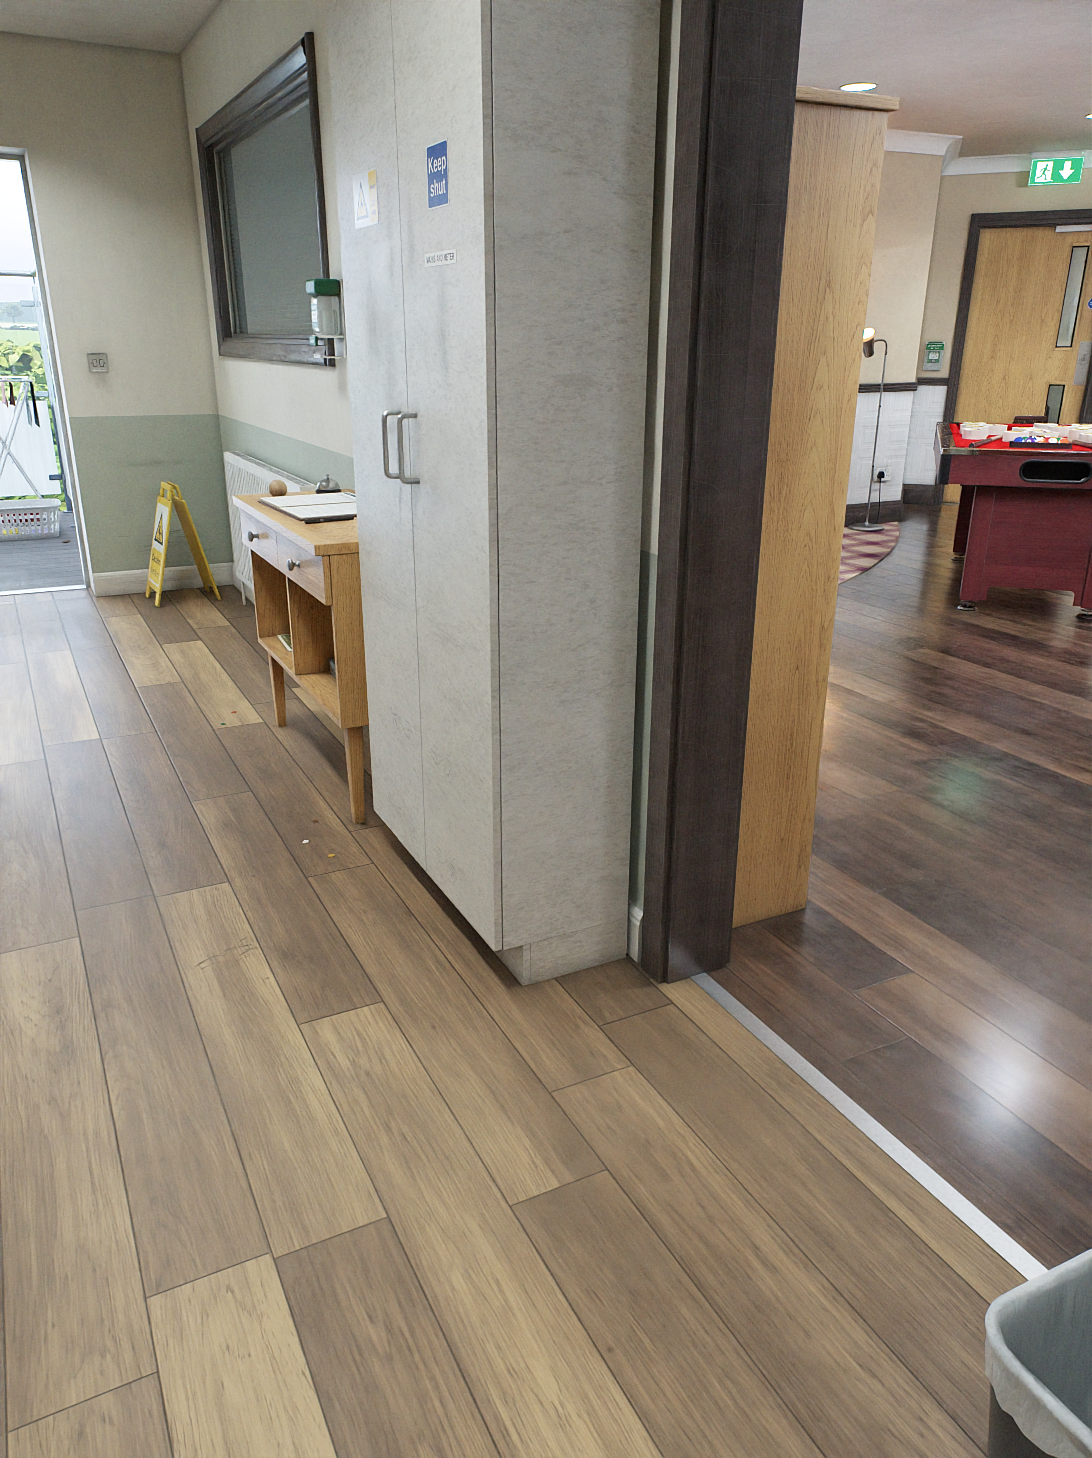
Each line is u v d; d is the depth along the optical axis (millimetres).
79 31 4727
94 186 5080
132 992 2247
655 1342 1474
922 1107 1922
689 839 2178
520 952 2251
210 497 5739
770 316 1881
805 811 2481
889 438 7722
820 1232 1654
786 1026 2142
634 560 2063
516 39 1672
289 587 3181
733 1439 1349
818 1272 1585
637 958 2352
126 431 5458
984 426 6094
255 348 4610
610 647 2101
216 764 3437
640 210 1849
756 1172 1770
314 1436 1351
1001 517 5202
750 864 2454
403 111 1958
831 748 3590
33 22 4607
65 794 3210
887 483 7846
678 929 2242
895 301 7370
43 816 3064
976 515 5226
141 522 5623
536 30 1682
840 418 2174
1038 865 2801
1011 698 4093
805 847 2519
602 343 1893
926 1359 1455
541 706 2071
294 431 4316
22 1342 1477
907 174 7095
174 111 5132
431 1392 1405
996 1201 1717
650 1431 1357
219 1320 1506
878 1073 2008
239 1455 1329
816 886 2687
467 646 2082
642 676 2176
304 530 2884
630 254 1866
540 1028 2131
